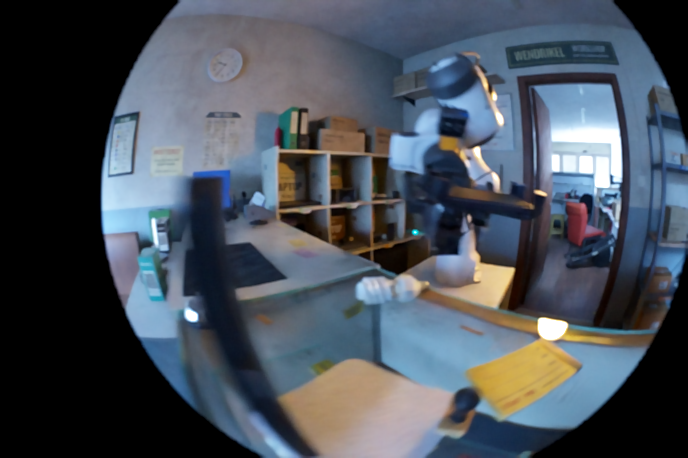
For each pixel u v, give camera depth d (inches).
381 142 80.35
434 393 8.72
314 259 28.66
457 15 63.58
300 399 7.59
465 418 6.07
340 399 8.11
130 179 32.52
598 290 73.02
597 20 37.72
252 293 17.97
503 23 63.20
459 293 27.88
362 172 78.29
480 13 59.98
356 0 56.13
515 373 8.85
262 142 65.14
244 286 18.72
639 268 40.58
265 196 62.11
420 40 84.57
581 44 48.04
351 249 75.36
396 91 96.49
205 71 46.82
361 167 78.53
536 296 81.98
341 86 83.06
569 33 50.32
